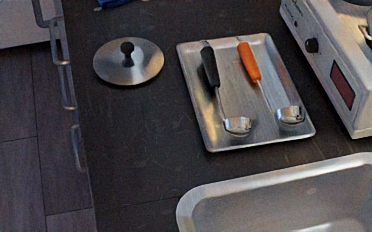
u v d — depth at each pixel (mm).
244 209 880
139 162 875
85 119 933
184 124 928
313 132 898
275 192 866
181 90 980
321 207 938
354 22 913
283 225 951
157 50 1034
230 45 1055
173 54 1042
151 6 1140
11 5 2157
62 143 2090
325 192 905
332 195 918
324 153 890
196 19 1112
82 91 977
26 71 2350
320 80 974
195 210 833
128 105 955
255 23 1106
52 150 2067
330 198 923
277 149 894
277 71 1011
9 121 2161
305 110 929
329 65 920
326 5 944
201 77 1000
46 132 2125
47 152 2061
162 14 1122
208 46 1007
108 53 1021
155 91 978
